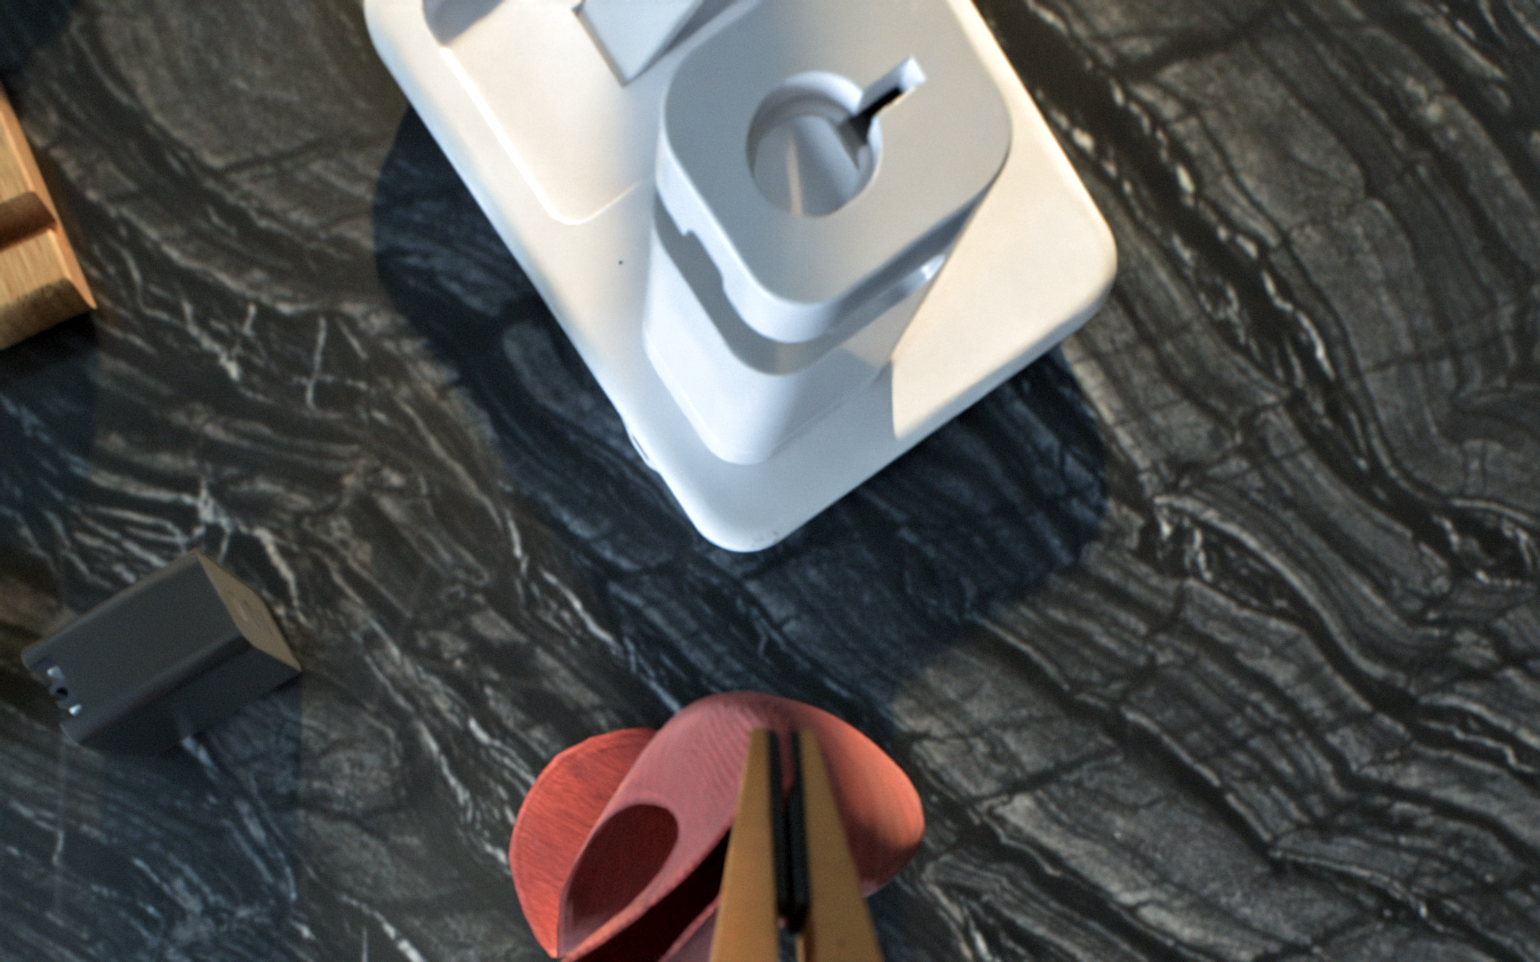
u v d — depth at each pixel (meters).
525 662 0.341
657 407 0.311
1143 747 0.342
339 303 0.327
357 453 0.333
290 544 0.337
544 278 0.308
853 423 0.311
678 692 0.341
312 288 0.327
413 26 0.299
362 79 0.319
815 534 0.334
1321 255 0.322
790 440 0.308
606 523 0.335
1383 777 0.342
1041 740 0.342
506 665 0.341
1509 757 0.341
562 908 0.300
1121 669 0.339
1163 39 0.314
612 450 0.332
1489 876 0.346
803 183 0.247
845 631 0.338
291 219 0.324
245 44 0.318
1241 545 0.333
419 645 0.340
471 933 0.352
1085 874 0.347
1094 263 0.305
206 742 0.345
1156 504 0.332
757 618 0.338
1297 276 0.323
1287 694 0.339
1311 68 0.315
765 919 0.128
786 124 0.246
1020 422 0.329
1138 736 0.341
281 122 0.321
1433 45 0.313
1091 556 0.334
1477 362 0.325
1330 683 0.338
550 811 0.344
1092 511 0.332
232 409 0.332
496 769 0.345
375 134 0.321
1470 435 0.328
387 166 0.322
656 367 0.308
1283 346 0.325
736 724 0.163
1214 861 0.346
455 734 0.344
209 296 0.327
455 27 0.304
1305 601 0.335
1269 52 0.314
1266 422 0.328
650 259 0.264
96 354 0.330
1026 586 0.336
